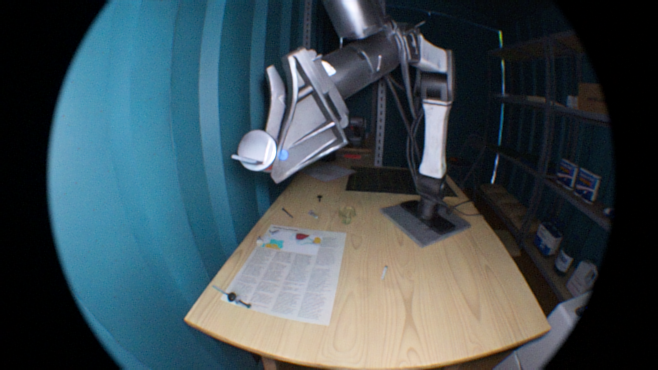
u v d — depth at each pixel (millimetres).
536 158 1384
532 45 1134
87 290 144
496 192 2174
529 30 1329
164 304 332
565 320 286
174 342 320
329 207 737
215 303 339
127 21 169
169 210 360
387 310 352
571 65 849
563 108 870
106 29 145
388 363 243
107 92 194
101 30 137
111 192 233
